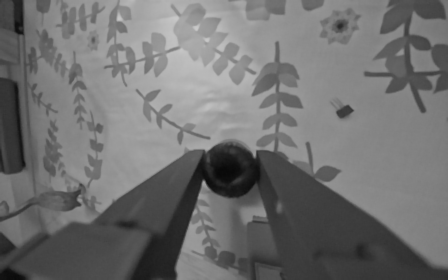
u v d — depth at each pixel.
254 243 0.086
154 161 0.137
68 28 0.153
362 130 0.084
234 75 0.104
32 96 0.196
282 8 0.088
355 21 0.078
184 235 0.053
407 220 0.082
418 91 0.073
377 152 0.083
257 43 0.096
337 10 0.080
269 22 0.092
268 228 0.097
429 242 0.079
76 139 0.173
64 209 0.148
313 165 0.095
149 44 0.122
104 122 0.152
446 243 0.076
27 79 0.195
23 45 0.194
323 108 0.089
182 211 0.051
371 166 0.085
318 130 0.092
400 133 0.078
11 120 0.206
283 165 0.069
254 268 0.070
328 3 0.080
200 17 0.105
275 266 0.071
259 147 0.105
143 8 0.120
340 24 0.080
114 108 0.145
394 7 0.071
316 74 0.088
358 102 0.083
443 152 0.072
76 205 0.158
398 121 0.077
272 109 0.099
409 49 0.072
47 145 0.198
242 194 0.075
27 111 0.213
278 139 0.100
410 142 0.077
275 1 0.089
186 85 0.116
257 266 0.071
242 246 0.120
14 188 0.265
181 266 0.146
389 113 0.078
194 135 0.120
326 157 0.092
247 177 0.072
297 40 0.088
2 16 0.220
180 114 0.122
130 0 0.123
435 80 0.070
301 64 0.090
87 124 0.162
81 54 0.151
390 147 0.080
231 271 0.127
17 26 0.250
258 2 0.092
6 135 0.203
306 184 0.053
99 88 0.149
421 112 0.074
